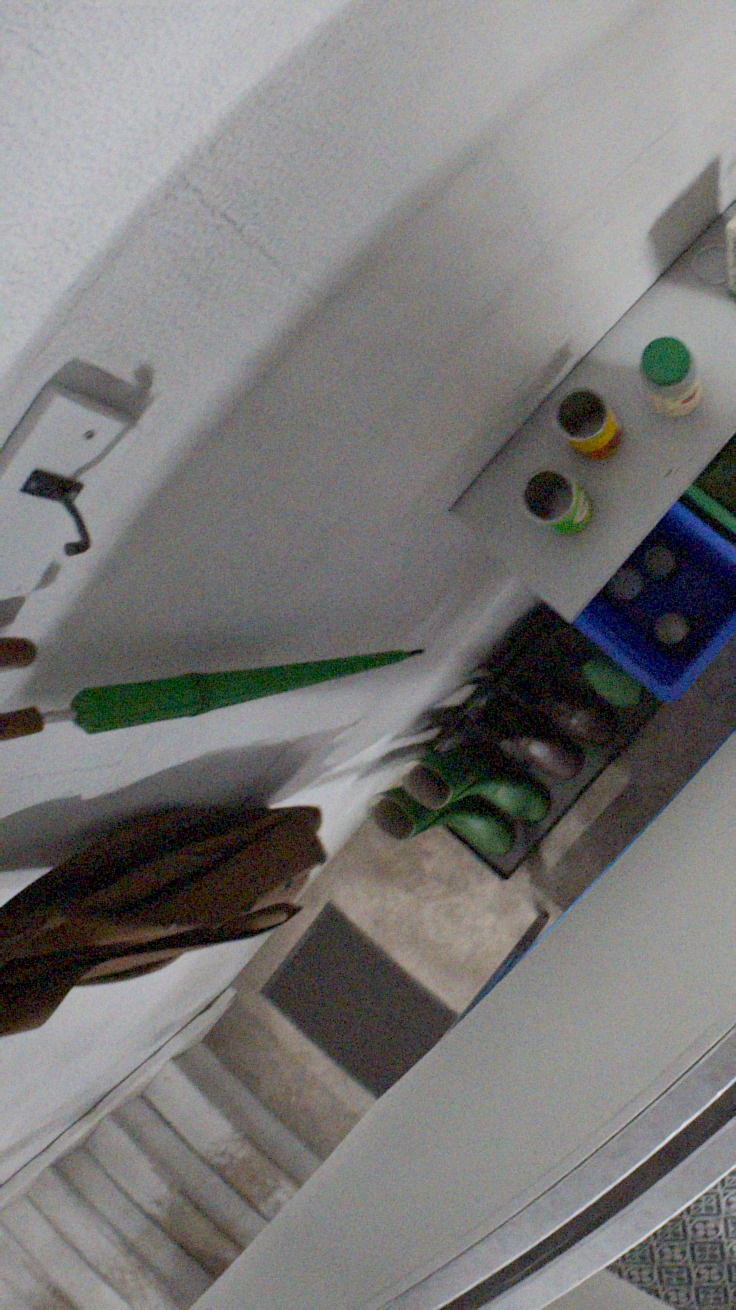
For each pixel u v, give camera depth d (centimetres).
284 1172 132.6
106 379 42.2
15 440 36.5
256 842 92.0
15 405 36.2
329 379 64.9
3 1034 39.6
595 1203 18.9
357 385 69.2
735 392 109.0
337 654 103.2
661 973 29.9
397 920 170.5
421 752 180.6
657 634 179.0
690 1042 20.1
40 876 55.5
